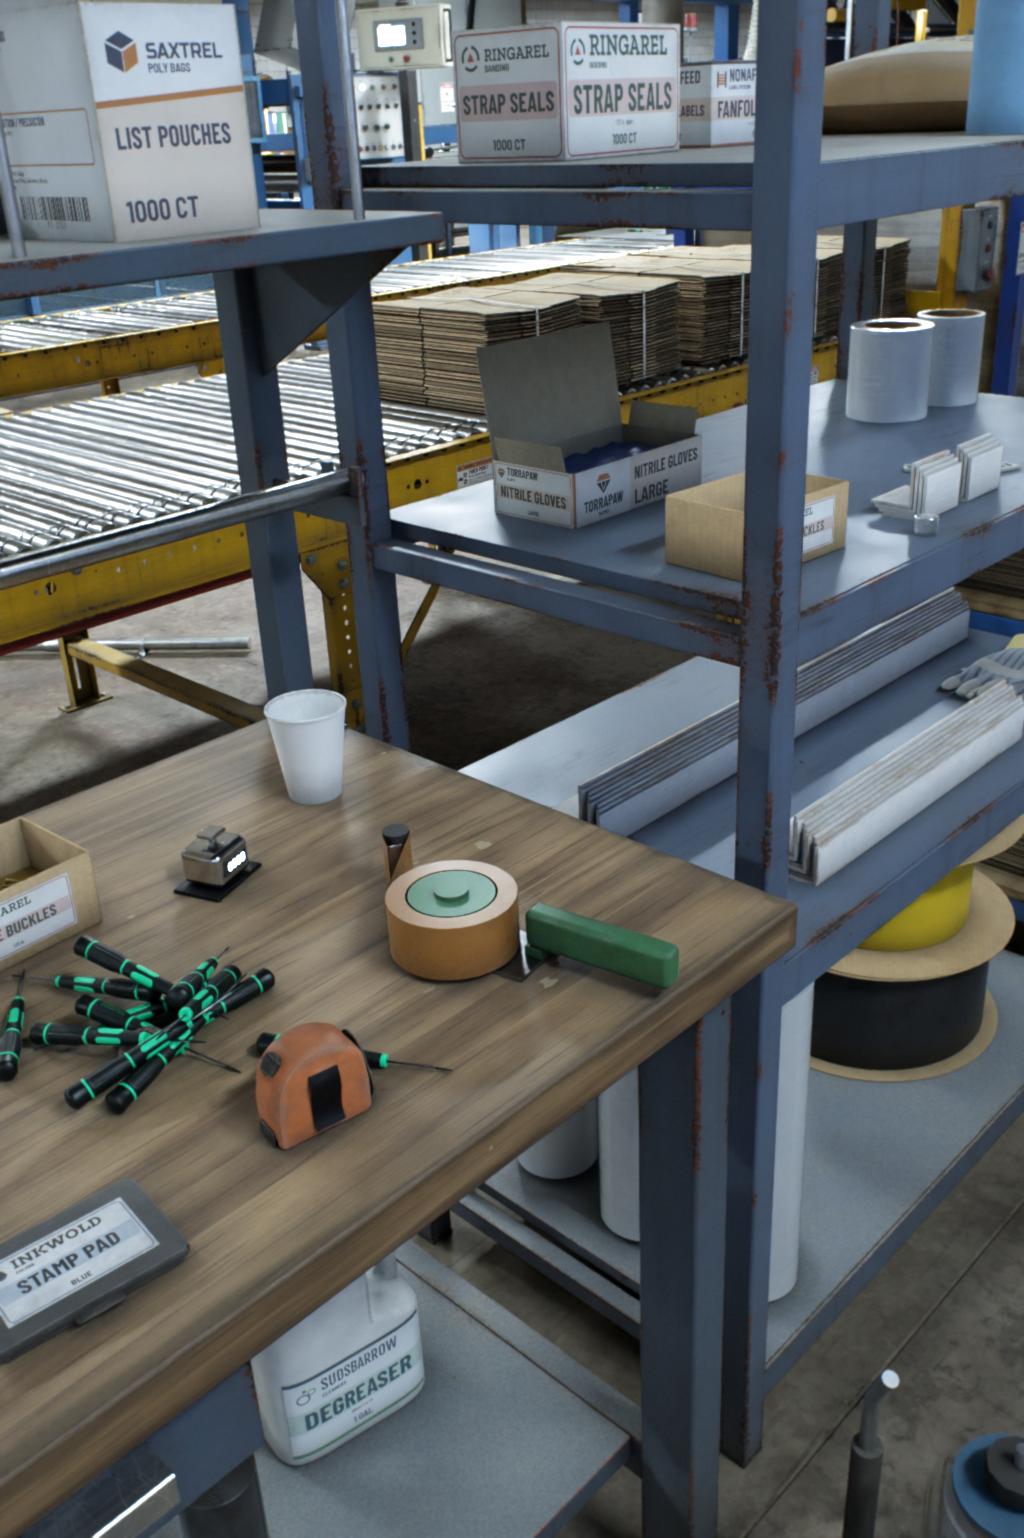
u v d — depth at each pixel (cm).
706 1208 128.5
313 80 139.5
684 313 380.6
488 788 140.8
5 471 301.8
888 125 170.0
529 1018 104.9
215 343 523.6
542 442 164.3
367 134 970.6
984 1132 201.9
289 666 154.1
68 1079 100.7
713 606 131.8
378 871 126.3
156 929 118.9
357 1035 104.0
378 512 158.8
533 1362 158.7
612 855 127.1
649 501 162.2
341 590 297.1
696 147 150.9
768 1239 156.3
